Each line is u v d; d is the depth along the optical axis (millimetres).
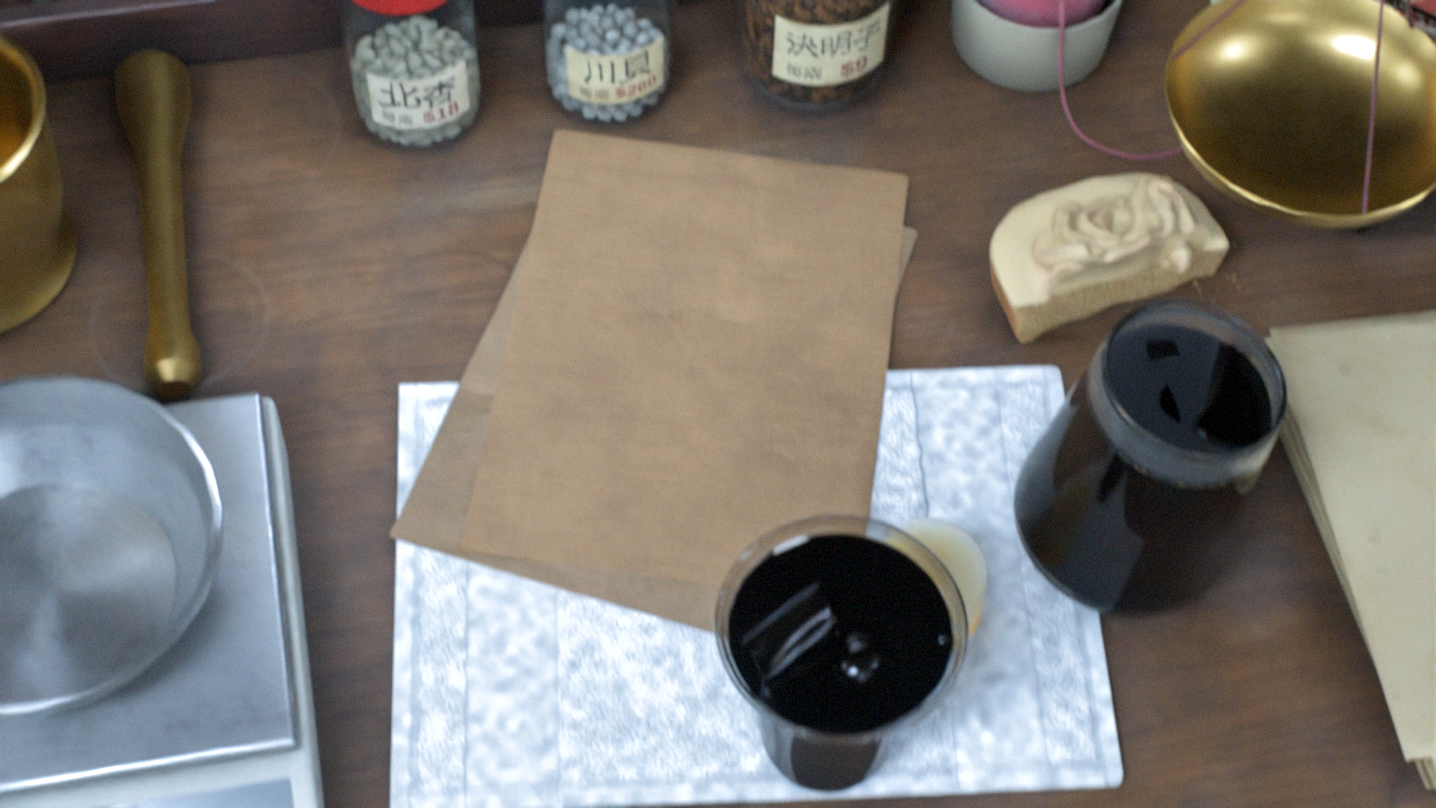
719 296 1239
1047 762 1097
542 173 1282
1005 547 1159
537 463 1174
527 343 1215
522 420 1187
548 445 1180
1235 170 1154
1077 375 1222
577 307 1231
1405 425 1186
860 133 1305
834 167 1289
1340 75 1188
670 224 1263
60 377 1059
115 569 1061
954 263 1259
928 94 1322
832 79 1281
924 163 1295
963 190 1286
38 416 1071
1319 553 1169
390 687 1112
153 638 1043
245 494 1088
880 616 1020
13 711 971
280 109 1301
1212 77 1181
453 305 1233
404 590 1135
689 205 1270
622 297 1236
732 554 1149
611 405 1194
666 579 1142
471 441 1180
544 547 1148
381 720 1103
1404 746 1089
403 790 1079
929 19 1353
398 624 1125
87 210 1258
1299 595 1156
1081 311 1233
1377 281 1262
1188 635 1141
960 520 1167
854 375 1209
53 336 1214
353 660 1119
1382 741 1114
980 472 1182
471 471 1171
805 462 1179
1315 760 1108
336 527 1158
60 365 1204
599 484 1168
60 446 1078
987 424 1198
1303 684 1129
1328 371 1202
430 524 1153
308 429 1188
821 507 1165
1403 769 1107
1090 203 1244
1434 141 1152
